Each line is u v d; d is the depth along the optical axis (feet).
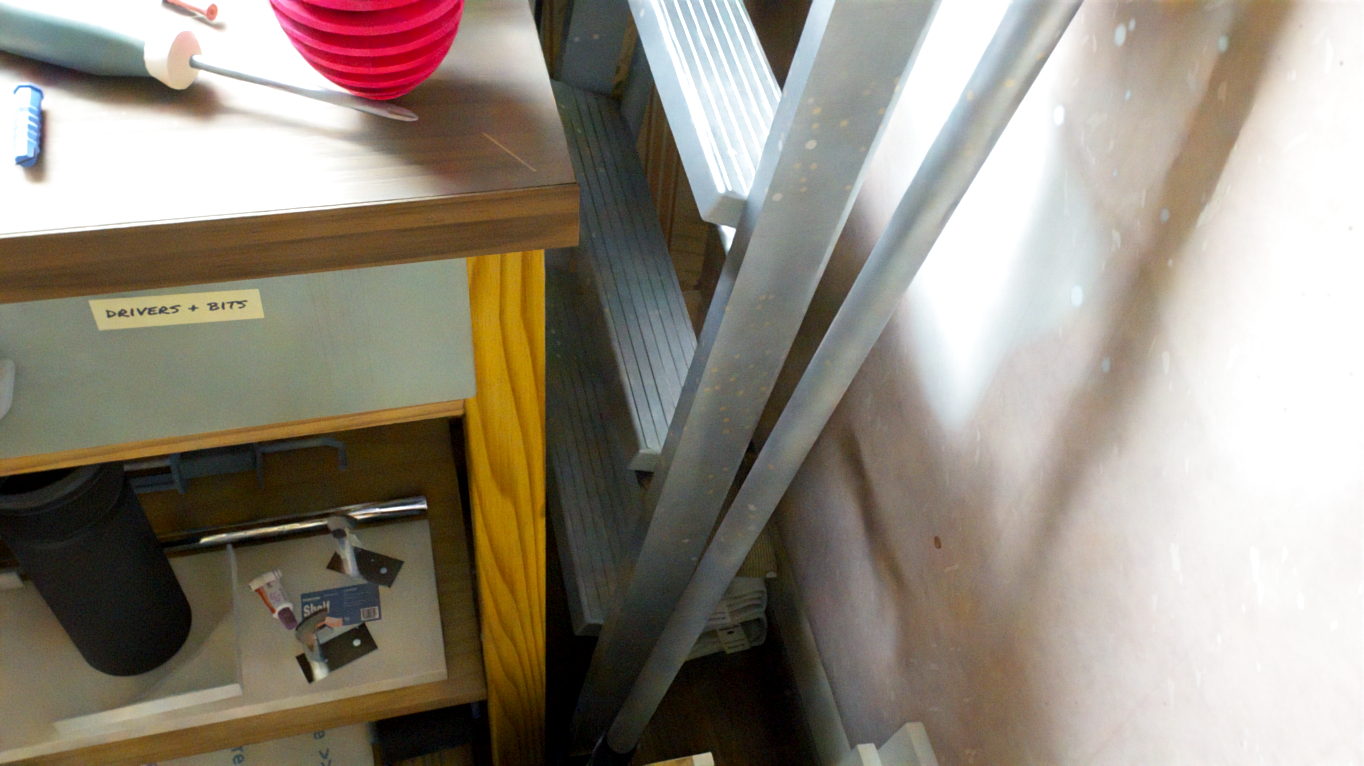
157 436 2.081
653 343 2.982
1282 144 1.585
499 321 2.053
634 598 3.109
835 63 1.925
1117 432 2.031
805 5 3.194
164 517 3.430
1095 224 2.013
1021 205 2.235
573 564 3.391
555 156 1.741
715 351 2.410
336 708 3.132
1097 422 2.085
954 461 2.659
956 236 2.505
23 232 1.579
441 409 2.219
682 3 2.542
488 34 1.895
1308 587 1.649
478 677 3.207
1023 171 2.214
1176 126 1.783
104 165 1.661
